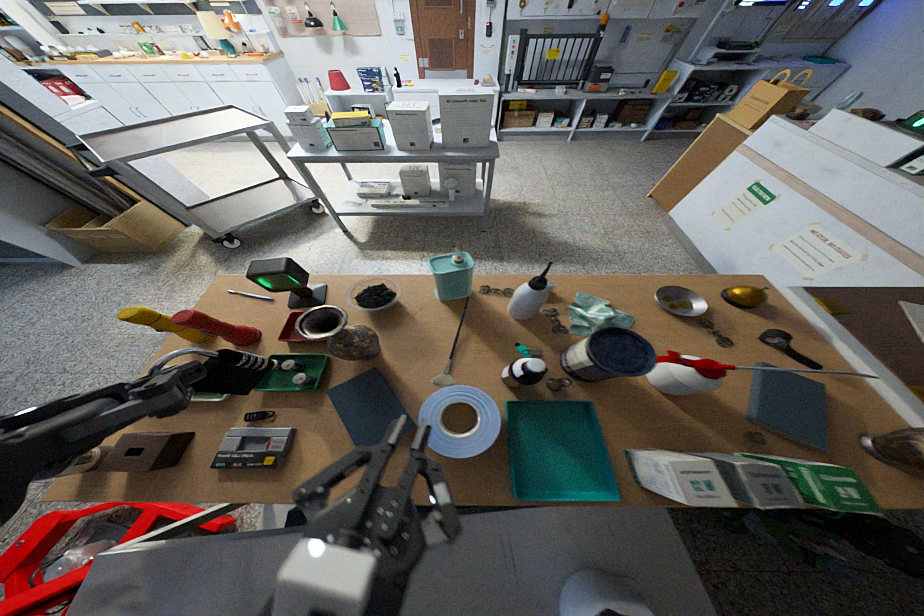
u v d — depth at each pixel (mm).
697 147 1905
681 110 3254
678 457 391
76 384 1373
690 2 2323
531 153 3017
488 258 1940
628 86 2919
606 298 691
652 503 428
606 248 1999
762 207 1468
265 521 874
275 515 884
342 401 514
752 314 657
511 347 605
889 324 614
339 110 3144
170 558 500
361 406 508
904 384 530
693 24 2541
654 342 610
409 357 591
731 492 378
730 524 969
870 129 1080
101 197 1824
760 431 493
